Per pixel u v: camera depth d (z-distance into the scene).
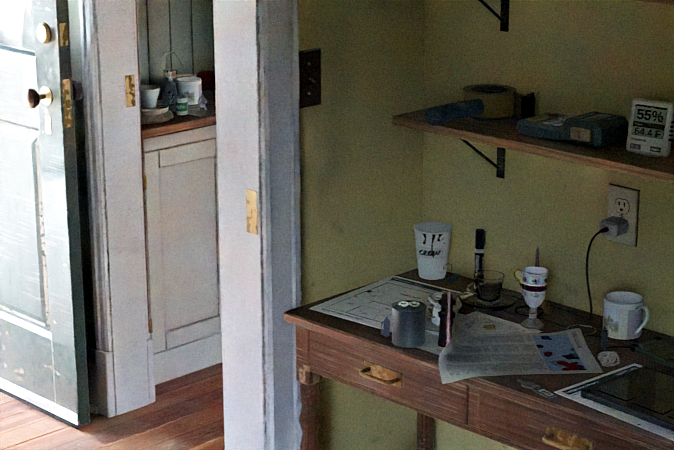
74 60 4.242
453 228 3.362
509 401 2.751
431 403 2.893
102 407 4.450
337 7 3.101
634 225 3.011
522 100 3.030
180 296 4.693
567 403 2.659
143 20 4.831
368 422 3.432
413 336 2.906
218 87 3.072
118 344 4.406
